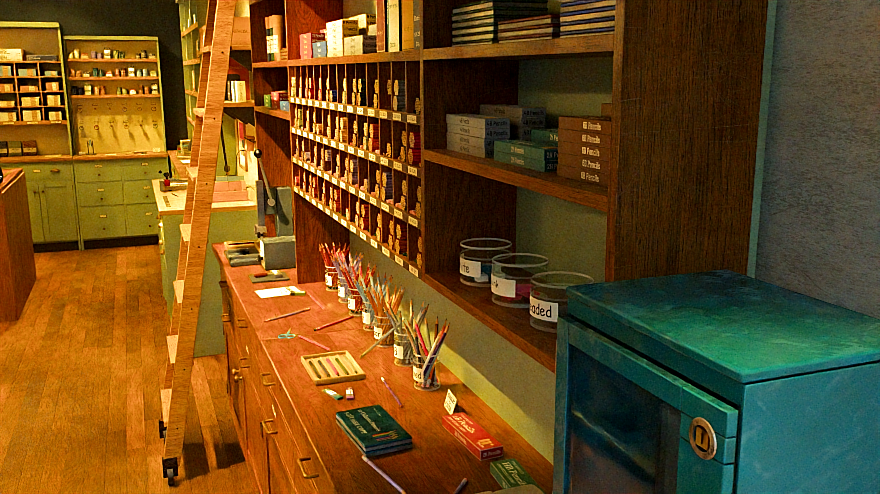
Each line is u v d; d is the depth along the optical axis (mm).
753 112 1011
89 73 7822
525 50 1155
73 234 7797
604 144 1054
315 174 2657
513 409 1784
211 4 3437
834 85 944
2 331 5398
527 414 1719
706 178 1006
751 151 1022
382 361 2213
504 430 1784
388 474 1591
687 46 959
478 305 1418
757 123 1017
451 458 1656
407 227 1741
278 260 3239
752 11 981
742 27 981
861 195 921
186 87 7839
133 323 5559
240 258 3344
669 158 981
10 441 3784
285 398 2016
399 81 1736
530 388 1695
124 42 7937
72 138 7839
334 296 2857
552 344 1214
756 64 999
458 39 1522
